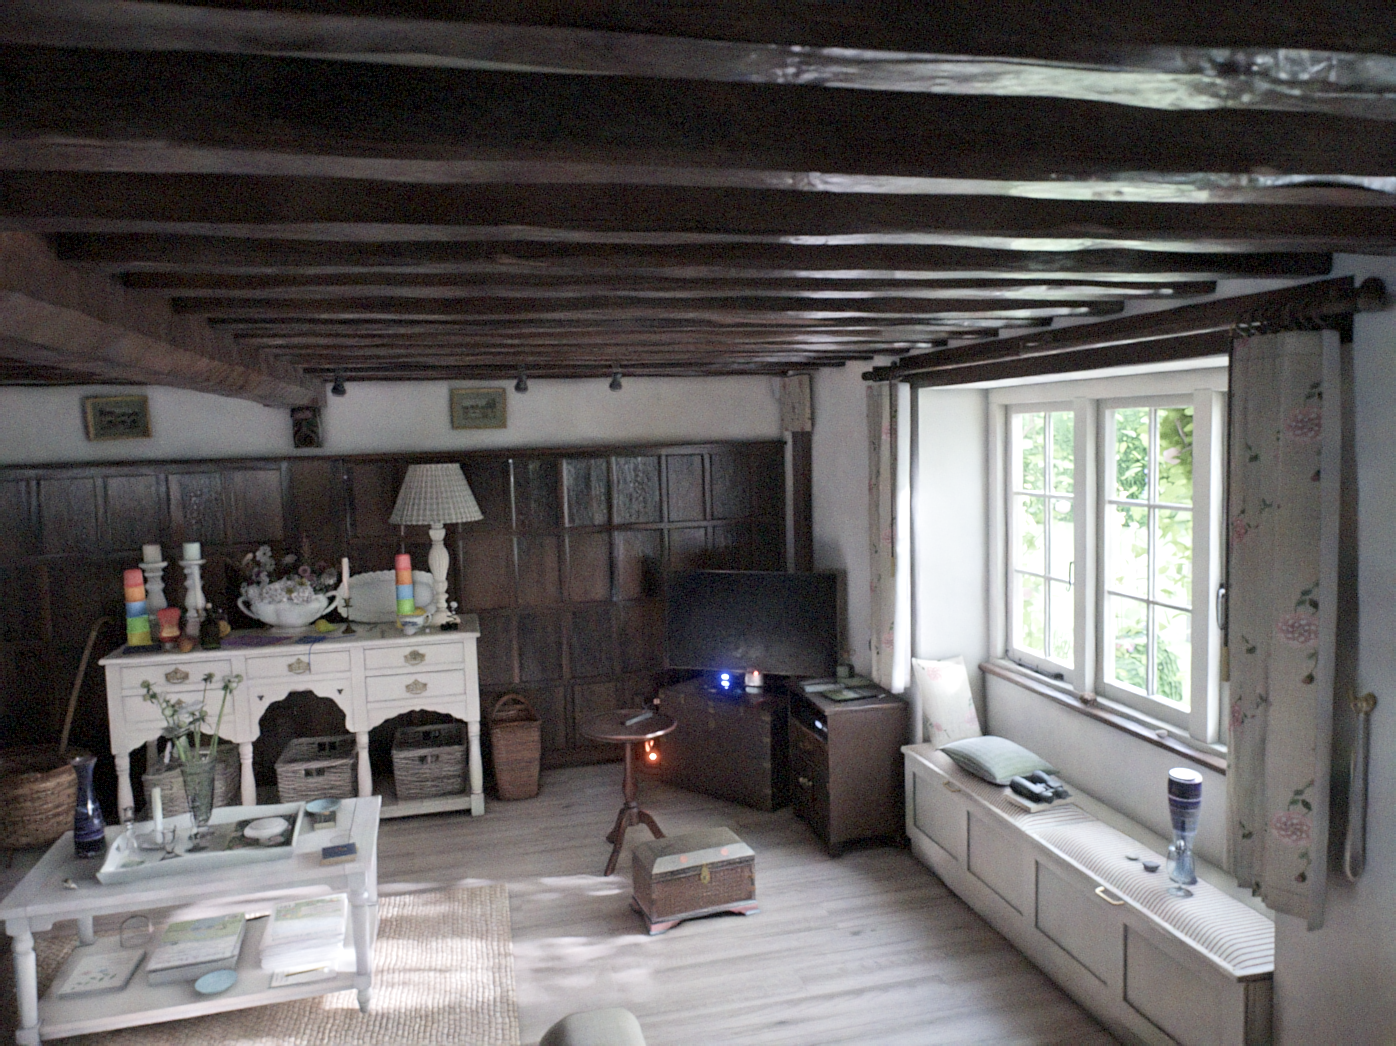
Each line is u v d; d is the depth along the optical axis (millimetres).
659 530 5412
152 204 1293
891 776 4184
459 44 764
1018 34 806
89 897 2861
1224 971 2400
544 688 5323
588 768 5359
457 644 4653
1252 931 2493
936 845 3894
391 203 1363
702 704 4888
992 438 4084
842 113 1140
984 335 3415
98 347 1857
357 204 1351
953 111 1171
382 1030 3011
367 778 4606
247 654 4439
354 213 1352
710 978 3270
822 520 5152
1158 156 1241
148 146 987
